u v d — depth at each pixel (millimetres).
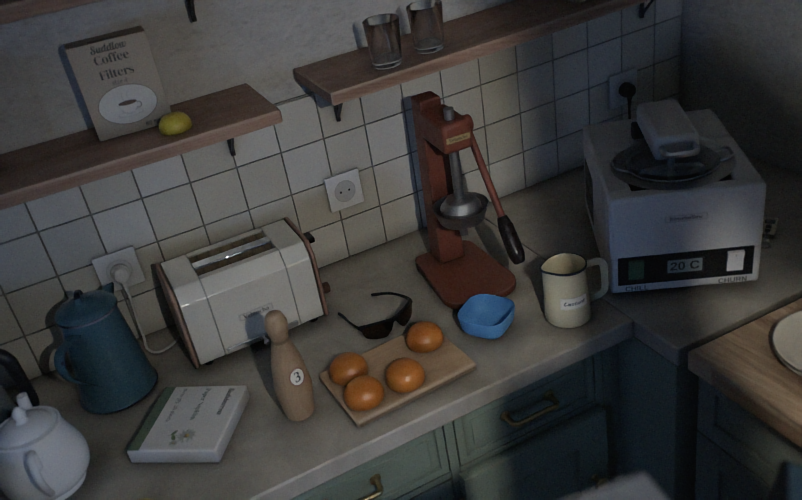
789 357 1322
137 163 1392
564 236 1817
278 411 1464
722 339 1421
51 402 1605
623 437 1719
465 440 1530
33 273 1594
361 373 1468
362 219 1871
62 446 1334
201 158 1645
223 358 1633
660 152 1489
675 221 1489
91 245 1621
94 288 1660
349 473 1432
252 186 1718
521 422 1515
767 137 1949
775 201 1797
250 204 1733
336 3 1663
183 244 1703
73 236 1599
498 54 1852
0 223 1532
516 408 1549
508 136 1956
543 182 2058
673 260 1530
